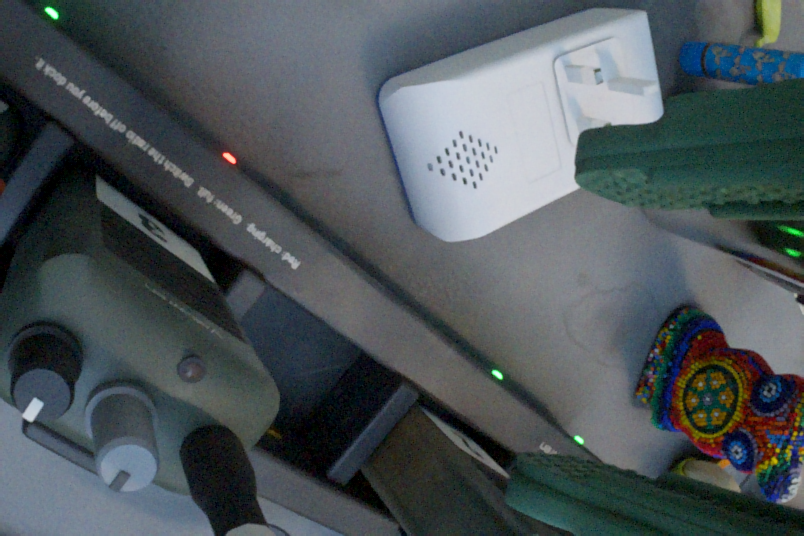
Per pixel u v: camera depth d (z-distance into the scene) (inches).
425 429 9.57
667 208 5.62
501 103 9.80
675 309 14.97
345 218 10.77
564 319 13.48
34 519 10.00
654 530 3.95
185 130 7.44
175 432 4.91
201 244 9.03
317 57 9.74
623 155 4.93
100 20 8.26
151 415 4.64
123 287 4.56
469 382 10.32
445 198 10.34
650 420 15.92
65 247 4.49
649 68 10.80
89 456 4.92
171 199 7.59
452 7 10.36
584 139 5.33
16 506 9.80
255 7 9.11
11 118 6.53
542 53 9.83
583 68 9.66
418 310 11.90
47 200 6.56
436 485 8.66
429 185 10.36
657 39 12.32
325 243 8.63
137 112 7.11
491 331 12.75
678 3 12.28
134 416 4.27
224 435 4.93
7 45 6.23
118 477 4.00
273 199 8.19
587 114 10.46
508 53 9.85
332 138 10.25
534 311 13.06
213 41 9.03
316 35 9.62
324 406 10.46
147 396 4.61
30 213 7.43
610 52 10.28
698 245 14.65
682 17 12.44
